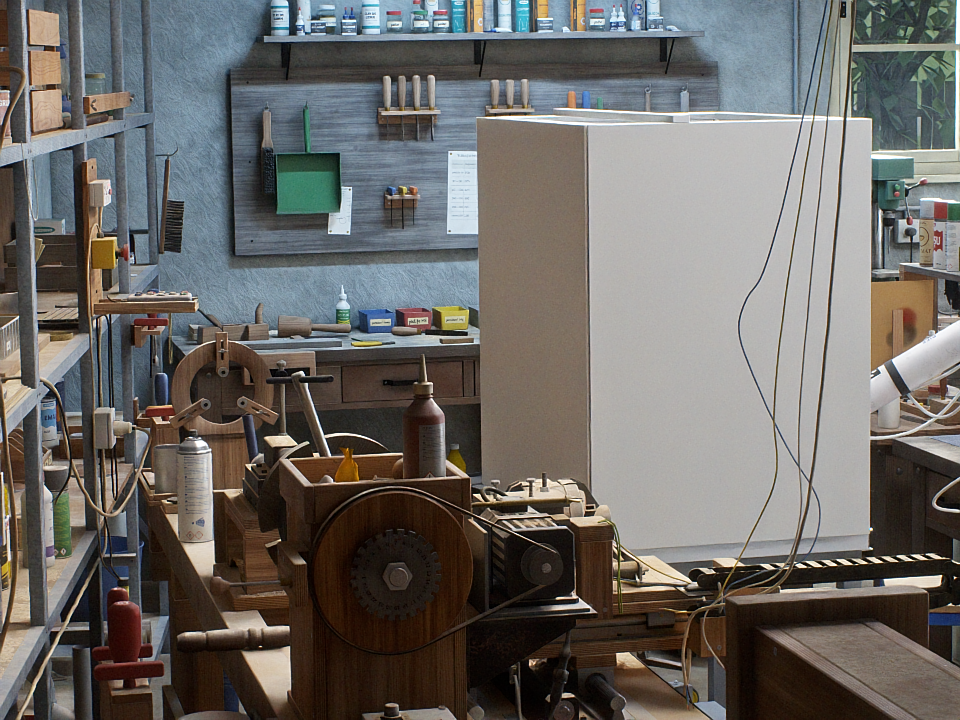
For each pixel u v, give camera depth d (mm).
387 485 3390
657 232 4819
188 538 4918
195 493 4905
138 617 3231
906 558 3949
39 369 4908
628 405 4845
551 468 5099
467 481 3415
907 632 2224
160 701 7045
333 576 3359
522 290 5259
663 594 3911
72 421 7363
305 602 3309
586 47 8841
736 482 4922
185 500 4910
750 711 2198
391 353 8177
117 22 6427
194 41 8523
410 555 3360
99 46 8452
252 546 4302
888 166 8734
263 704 3749
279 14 8483
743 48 8974
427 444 3417
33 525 4637
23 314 4587
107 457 6668
